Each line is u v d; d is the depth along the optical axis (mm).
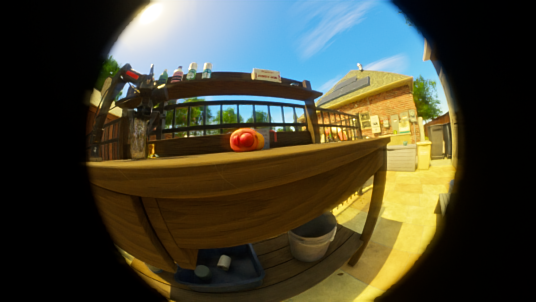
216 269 262
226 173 78
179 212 79
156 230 58
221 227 96
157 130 458
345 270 287
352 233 421
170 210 75
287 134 711
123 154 251
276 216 122
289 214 129
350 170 187
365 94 3408
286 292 157
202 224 88
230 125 662
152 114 196
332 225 403
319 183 151
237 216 105
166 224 70
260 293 156
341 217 934
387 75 2458
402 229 282
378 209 304
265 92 625
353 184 193
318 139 762
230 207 103
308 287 165
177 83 352
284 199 127
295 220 132
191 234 80
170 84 337
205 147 523
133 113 139
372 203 343
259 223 113
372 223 311
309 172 107
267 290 174
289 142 713
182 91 421
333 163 122
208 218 92
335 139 1828
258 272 258
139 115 168
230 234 98
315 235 500
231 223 101
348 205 1119
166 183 58
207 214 92
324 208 154
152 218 60
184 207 83
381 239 372
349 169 186
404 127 1530
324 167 116
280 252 423
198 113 13586
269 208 119
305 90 624
